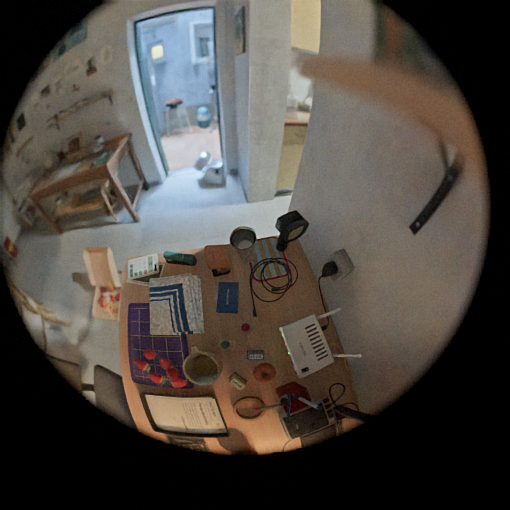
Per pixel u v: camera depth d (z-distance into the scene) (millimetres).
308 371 304
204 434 151
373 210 292
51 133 1078
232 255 620
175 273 562
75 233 1513
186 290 505
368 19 116
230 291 507
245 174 1722
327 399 224
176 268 576
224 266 542
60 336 614
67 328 719
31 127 809
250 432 171
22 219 1289
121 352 330
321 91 367
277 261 591
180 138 3232
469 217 78
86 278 1146
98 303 999
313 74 84
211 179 2059
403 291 205
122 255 1378
